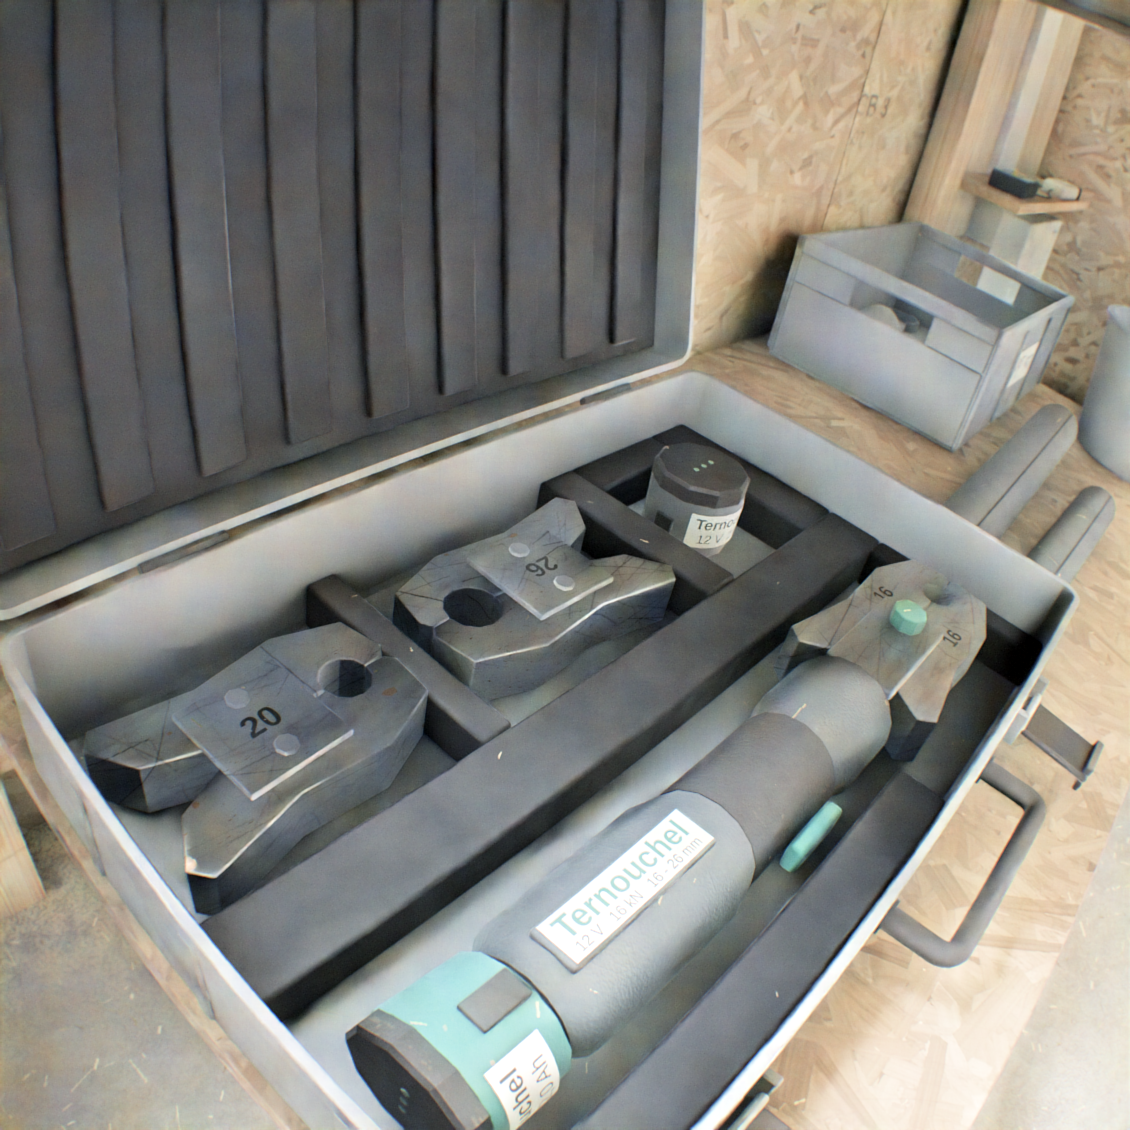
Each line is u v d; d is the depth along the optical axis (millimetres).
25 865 526
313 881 356
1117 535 842
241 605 470
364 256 486
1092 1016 632
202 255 410
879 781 506
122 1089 466
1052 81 1458
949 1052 374
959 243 1128
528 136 545
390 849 377
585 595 527
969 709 572
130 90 353
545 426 601
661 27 609
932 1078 362
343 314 495
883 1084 357
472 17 477
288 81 408
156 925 322
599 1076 340
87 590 505
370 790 423
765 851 395
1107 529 847
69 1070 463
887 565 600
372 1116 307
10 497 371
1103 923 715
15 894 529
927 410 899
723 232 902
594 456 669
